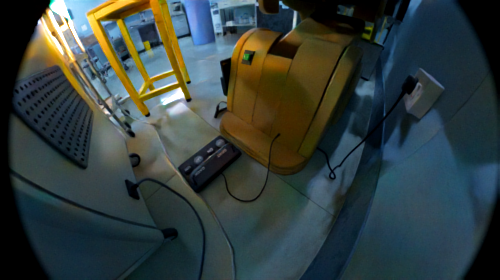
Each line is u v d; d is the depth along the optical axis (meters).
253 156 0.453
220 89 0.805
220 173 0.430
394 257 0.090
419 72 0.168
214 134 0.557
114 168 0.210
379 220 0.166
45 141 0.061
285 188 0.403
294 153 0.423
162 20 0.375
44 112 0.063
